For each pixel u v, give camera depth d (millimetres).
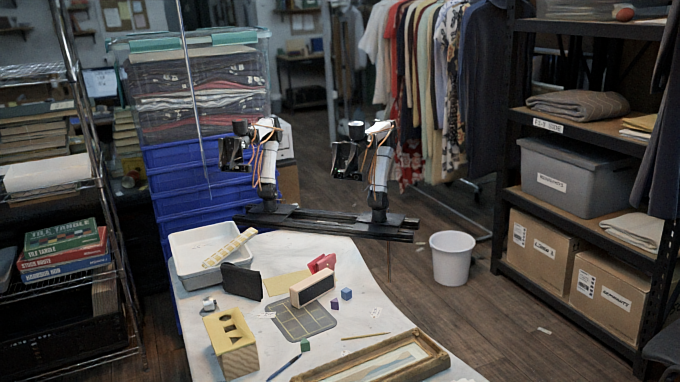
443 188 4579
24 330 2590
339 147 1802
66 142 2717
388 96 3887
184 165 2330
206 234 2119
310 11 7727
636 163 2499
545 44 3303
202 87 2289
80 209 2666
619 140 2157
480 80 2919
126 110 2961
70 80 1964
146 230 3033
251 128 2104
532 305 2873
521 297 2951
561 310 2691
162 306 3053
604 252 2565
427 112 3351
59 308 2629
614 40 2692
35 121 2585
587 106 2396
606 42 2788
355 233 2166
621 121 2414
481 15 2794
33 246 2209
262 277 1902
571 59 2907
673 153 1776
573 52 2889
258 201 2538
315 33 7873
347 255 2025
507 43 2665
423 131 3450
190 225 2447
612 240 2310
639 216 2399
